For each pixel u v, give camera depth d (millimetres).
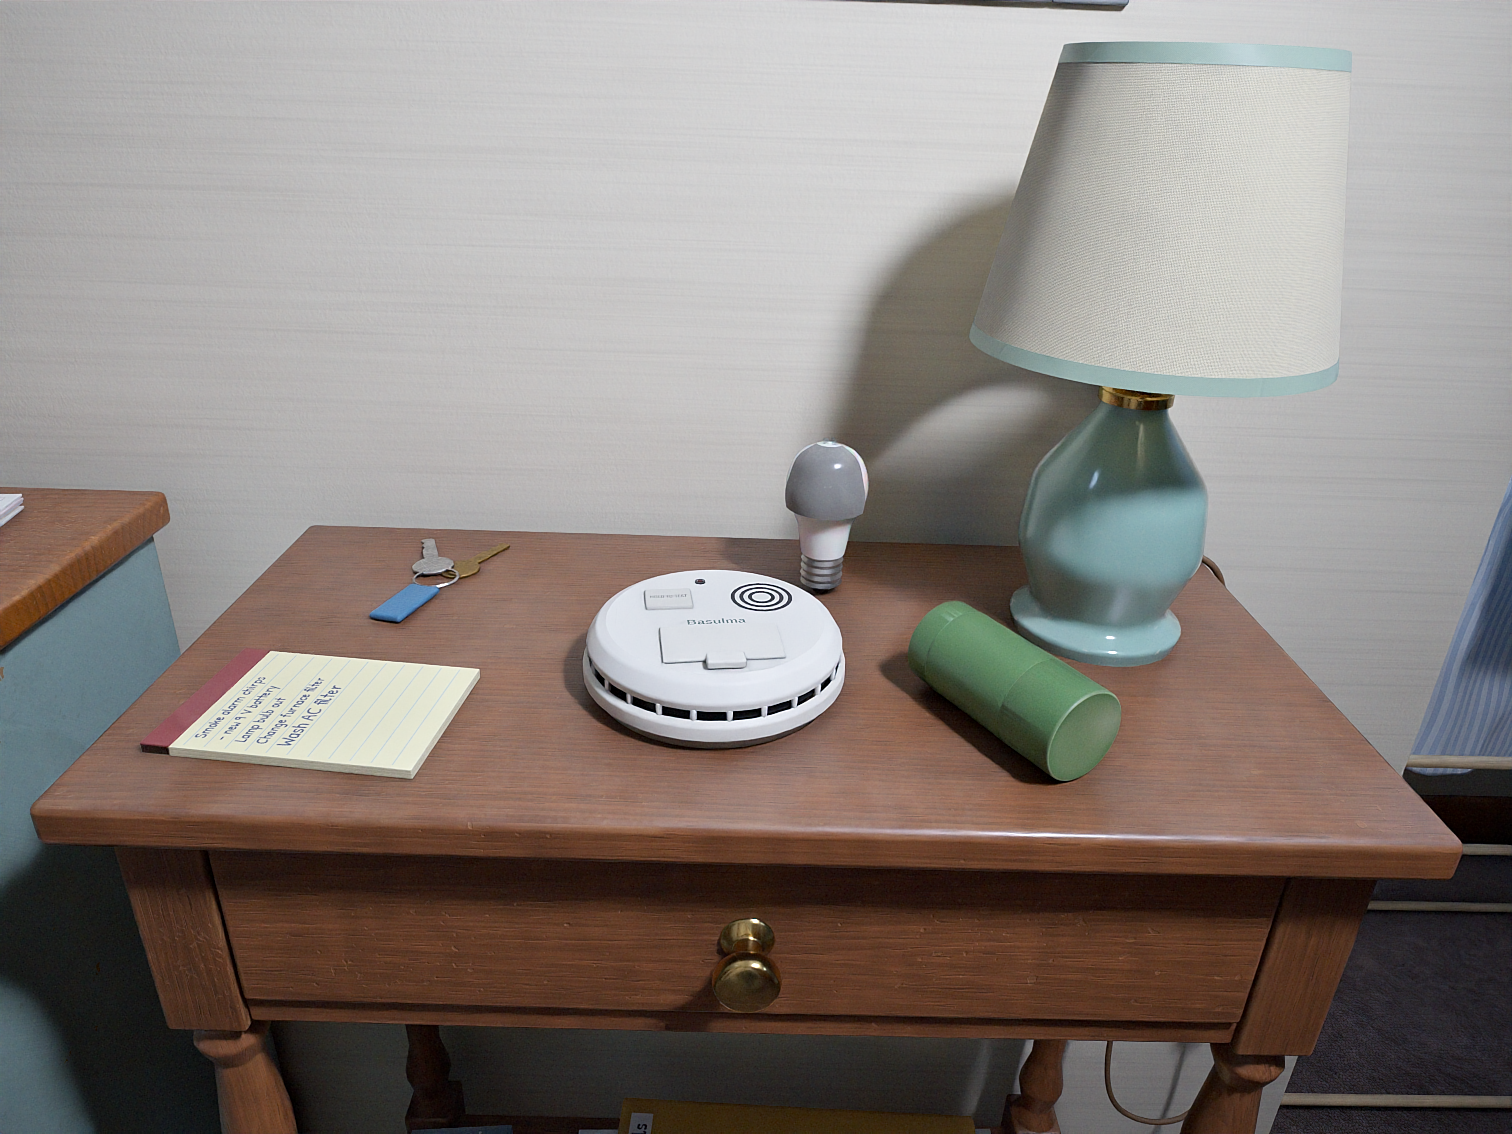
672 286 646
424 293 648
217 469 698
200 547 723
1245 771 465
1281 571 730
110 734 463
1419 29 583
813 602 526
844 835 421
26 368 669
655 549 666
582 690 510
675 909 461
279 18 582
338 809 422
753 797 438
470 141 610
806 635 494
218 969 478
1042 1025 498
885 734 483
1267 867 427
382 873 453
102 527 617
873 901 459
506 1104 968
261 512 712
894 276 643
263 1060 530
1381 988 1368
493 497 707
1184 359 438
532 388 674
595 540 676
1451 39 586
